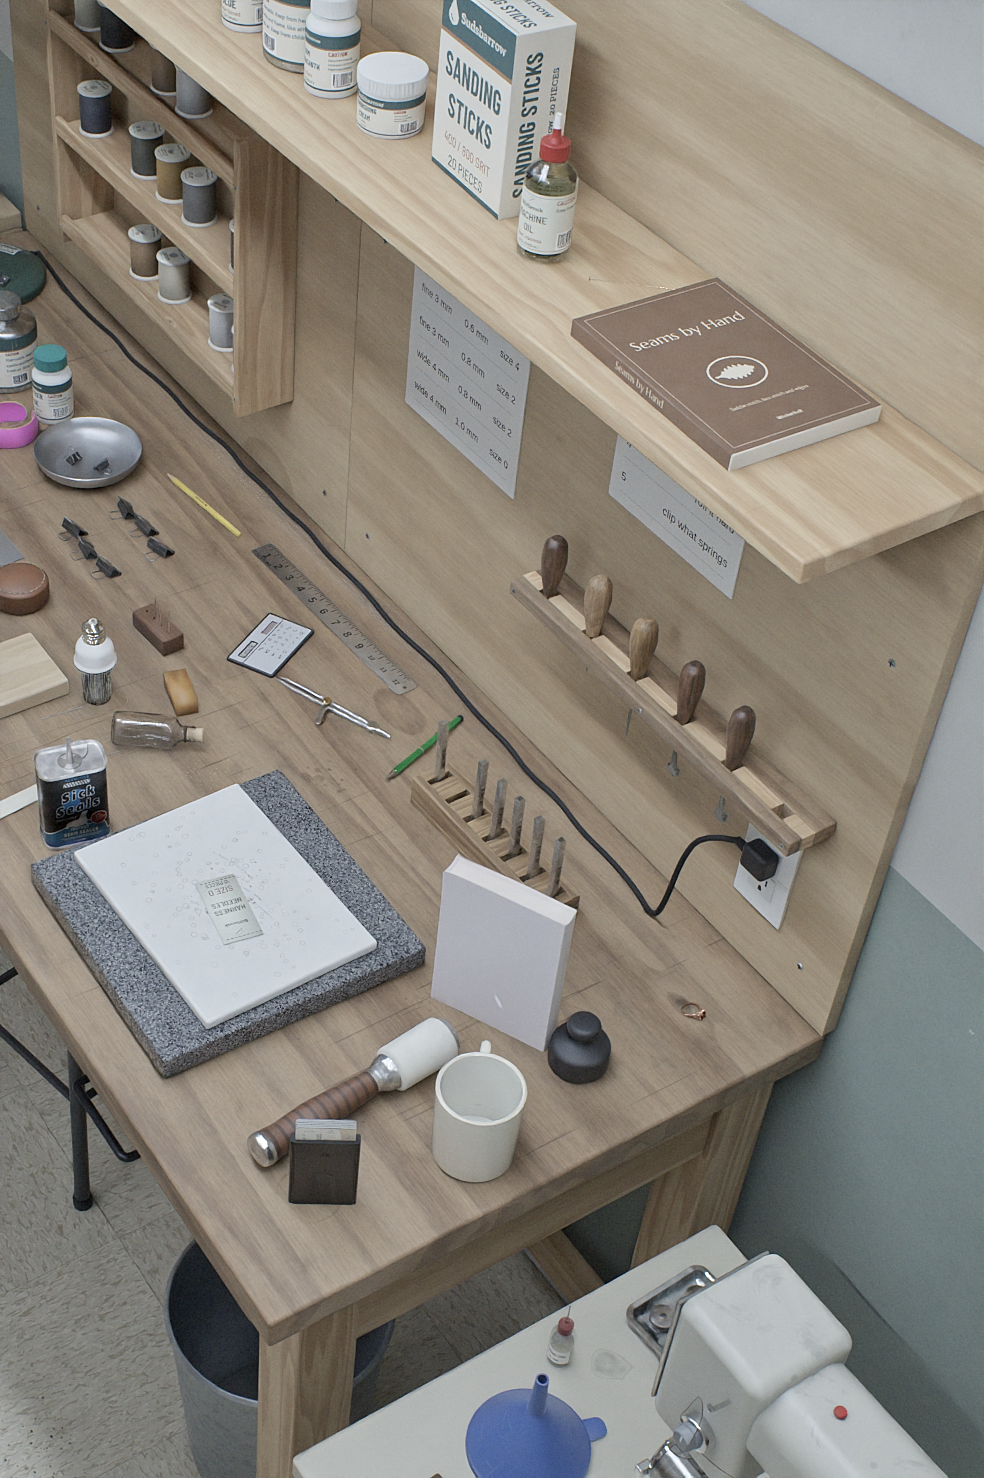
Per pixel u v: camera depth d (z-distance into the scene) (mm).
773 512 1556
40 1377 2752
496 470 2213
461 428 2244
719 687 2010
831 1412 1513
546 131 1804
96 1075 2022
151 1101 1989
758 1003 2107
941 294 1576
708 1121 2159
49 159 2946
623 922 2177
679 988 2116
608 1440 1912
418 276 2207
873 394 1674
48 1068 3112
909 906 1912
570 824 2276
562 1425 1868
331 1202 1913
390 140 1941
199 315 2638
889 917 1943
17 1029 3162
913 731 1787
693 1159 2227
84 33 2562
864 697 1827
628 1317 1986
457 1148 1903
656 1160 2150
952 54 1508
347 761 2332
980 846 1797
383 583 2536
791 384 1650
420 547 2423
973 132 1518
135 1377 2757
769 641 1915
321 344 2451
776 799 1943
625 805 2238
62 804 2173
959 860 1828
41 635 2463
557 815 2285
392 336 2303
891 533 1552
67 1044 2075
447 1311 2847
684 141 1765
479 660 2400
